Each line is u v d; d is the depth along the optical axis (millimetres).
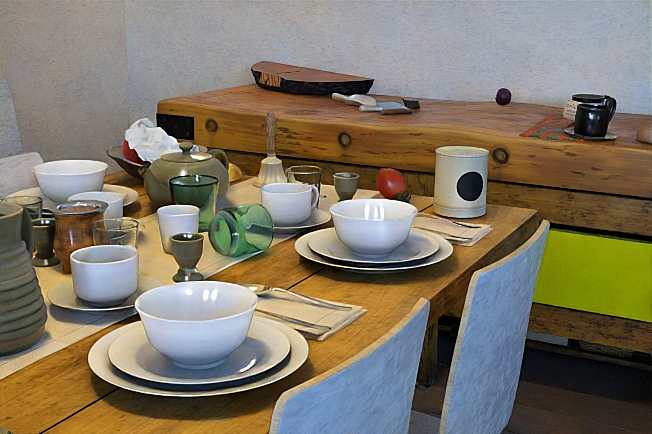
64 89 3685
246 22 3658
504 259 1311
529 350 3181
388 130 2730
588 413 2732
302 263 1547
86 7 3732
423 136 2682
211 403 1047
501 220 1819
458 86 3301
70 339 1221
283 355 1106
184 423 1001
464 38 3254
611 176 2454
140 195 1998
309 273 1496
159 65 3900
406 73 3384
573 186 2506
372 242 1496
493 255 1649
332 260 1540
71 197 1657
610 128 2722
